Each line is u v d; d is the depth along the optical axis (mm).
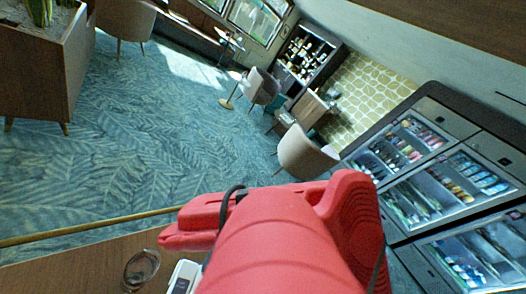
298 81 4636
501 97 1768
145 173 1242
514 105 1731
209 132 2034
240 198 143
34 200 831
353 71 4033
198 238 123
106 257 259
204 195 199
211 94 2781
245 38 4521
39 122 1076
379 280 97
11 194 802
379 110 3576
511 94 1627
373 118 3647
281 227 65
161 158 1406
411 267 2389
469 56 1592
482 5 1424
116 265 260
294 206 88
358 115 3876
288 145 1966
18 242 251
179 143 1636
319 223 85
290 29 4875
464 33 1487
